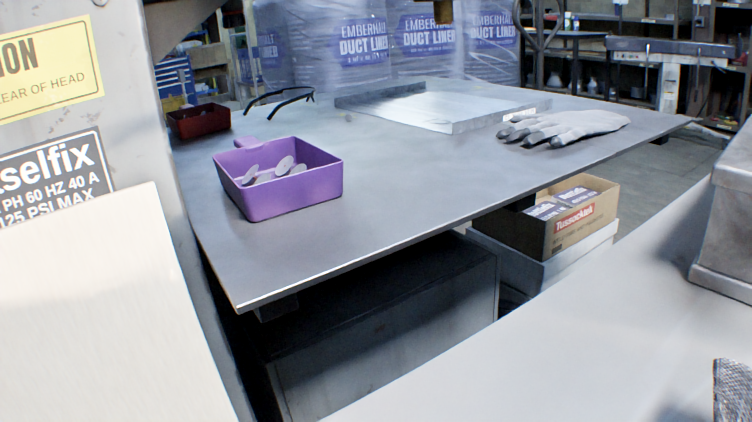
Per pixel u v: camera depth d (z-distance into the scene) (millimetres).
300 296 659
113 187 300
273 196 409
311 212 425
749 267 161
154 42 515
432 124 700
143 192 301
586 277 203
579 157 508
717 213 168
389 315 620
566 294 193
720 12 3854
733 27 3803
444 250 749
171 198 329
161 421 330
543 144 565
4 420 258
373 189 466
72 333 284
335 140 663
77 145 276
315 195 434
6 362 257
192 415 345
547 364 155
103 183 295
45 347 273
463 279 688
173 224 336
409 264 718
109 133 288
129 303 306
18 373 262
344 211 421
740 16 3697
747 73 3291
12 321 257
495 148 563
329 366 586
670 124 626
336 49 2181
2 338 254
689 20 4210
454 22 2489
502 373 154
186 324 333
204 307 373
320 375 582
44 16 236
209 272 585
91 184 290
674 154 3216
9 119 243
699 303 172
